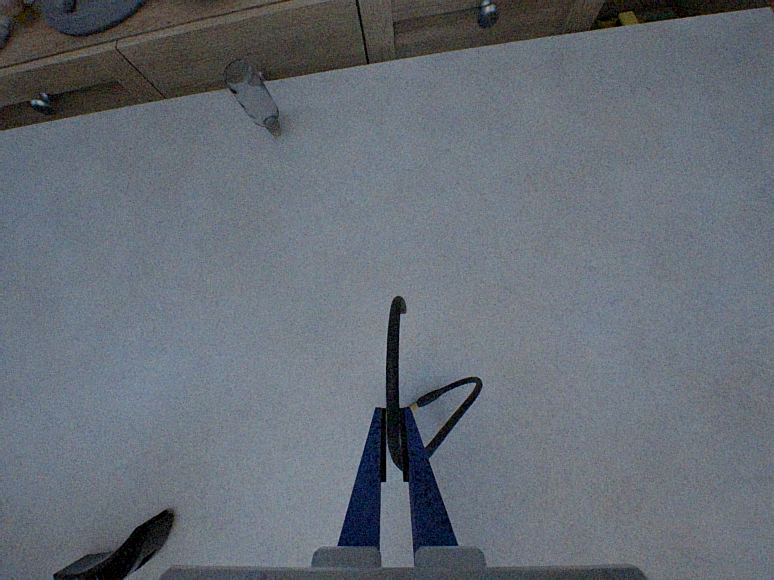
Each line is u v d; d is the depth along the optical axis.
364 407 0.330
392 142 0.409
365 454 0.104
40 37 0.501
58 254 0.430
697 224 0.336
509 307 0.338
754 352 0.299
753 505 0.269
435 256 0.363
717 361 0.301
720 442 0.284
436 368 0.332
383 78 0.438
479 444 0.308
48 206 0.455
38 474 0.354
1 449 0.367
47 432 0.366
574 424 0.303
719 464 0.280
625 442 0.294
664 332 0.313
